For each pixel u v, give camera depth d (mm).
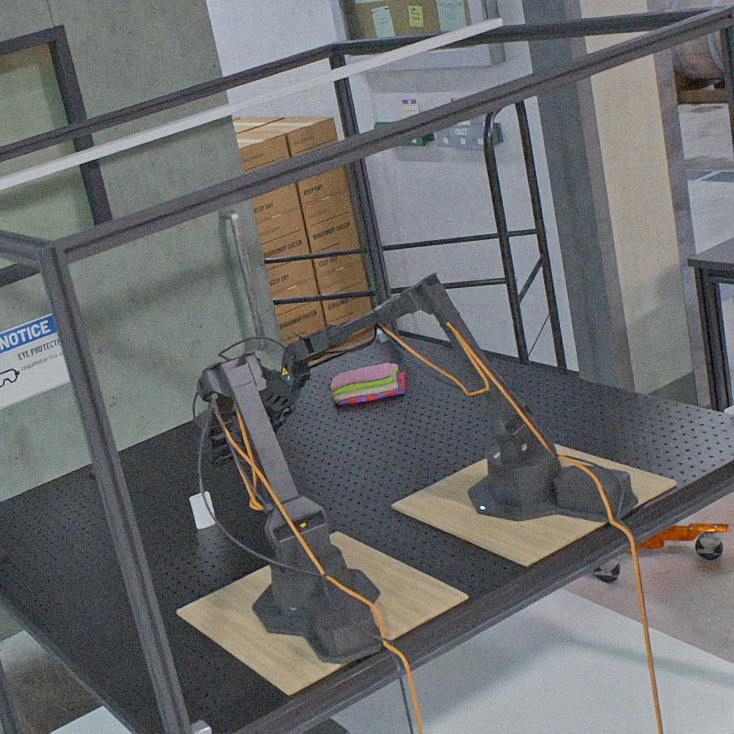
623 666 2724
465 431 2668
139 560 1759
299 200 5329
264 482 2103
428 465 2558
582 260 4040
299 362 2608
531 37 2526
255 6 5700
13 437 3099
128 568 1753
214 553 2428
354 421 2868
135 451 3028
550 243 4531
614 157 3941
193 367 3293
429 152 4961
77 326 1665
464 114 1894
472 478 2436
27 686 3214
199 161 3213
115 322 3175
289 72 5637
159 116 3146
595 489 2163
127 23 3072
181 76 3156
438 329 5299
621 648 2786
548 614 2980
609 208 3948
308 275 5394
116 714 2093
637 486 2247
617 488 2157
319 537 2104
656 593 3354
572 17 3770
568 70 1970
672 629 3188
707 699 2556
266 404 2570
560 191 4024
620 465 2337
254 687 1968
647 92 3963
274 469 2122
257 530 2474
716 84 9053
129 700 2021
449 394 2879
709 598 3273
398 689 2849
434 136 4901
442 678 2846
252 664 2015
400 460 2613
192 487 2746
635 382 4125
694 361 4229
